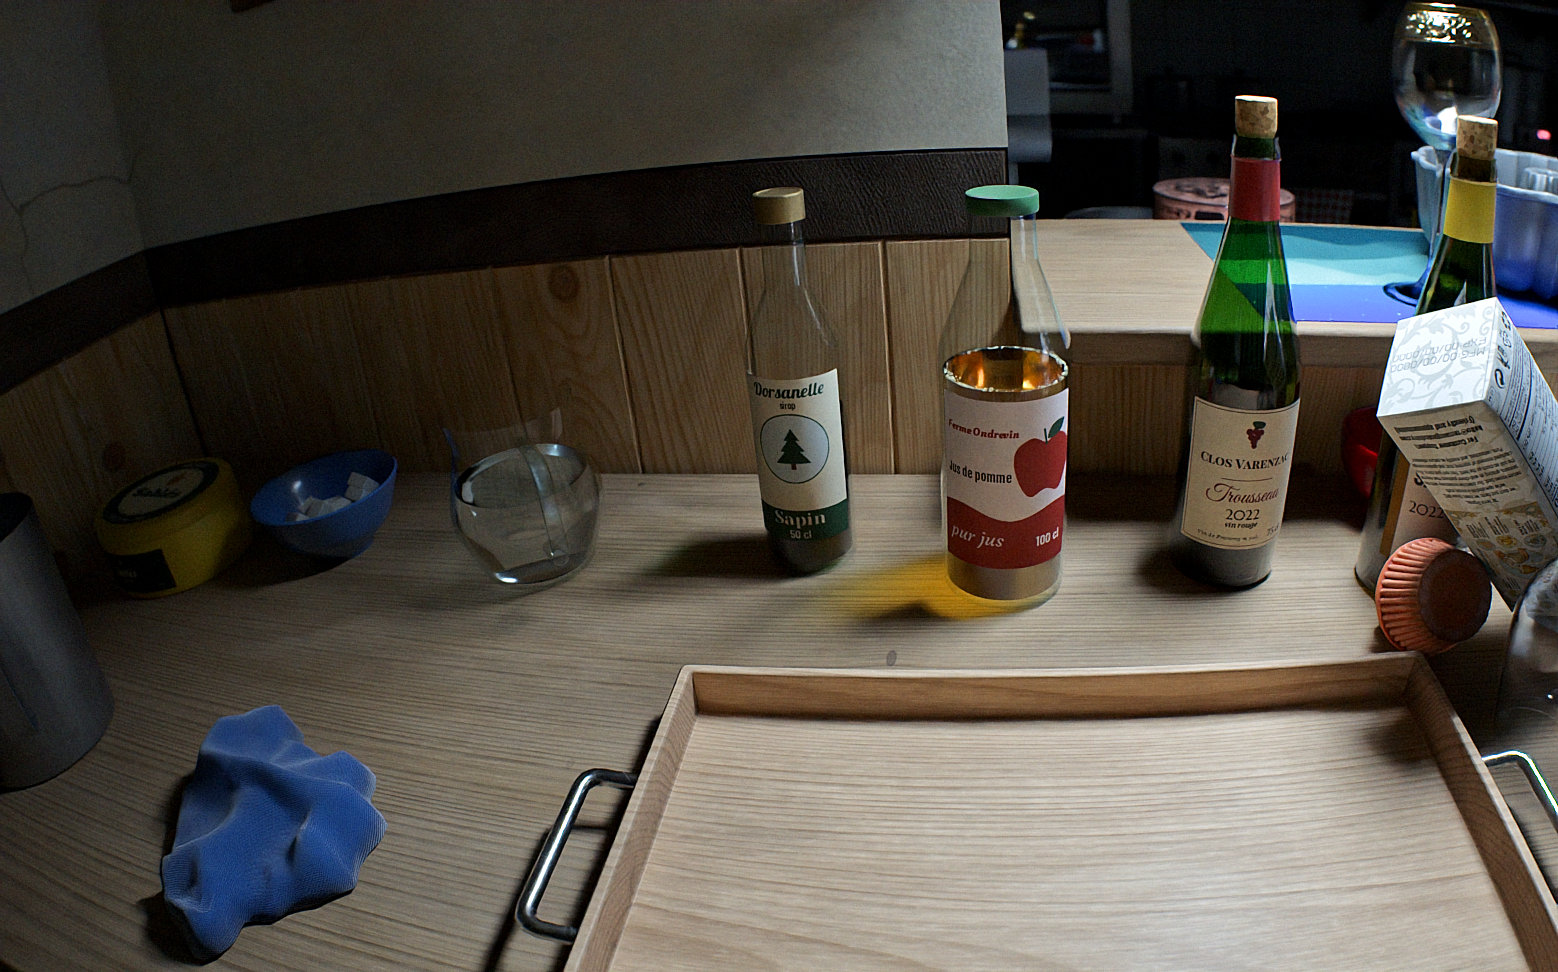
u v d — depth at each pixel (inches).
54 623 19.57
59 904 15.49
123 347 32.91
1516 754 14.18
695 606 25.25
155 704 22.40
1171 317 24.05
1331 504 25.95
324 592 27.48
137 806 18.62
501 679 22.95
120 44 29.61
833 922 15.24
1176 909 14.28
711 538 28.47
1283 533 24.93
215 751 17.69
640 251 29.80
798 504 25.02
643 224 29.21
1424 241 30.15
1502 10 113.75
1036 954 14.01
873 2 24.74
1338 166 108.61
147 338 34.27
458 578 27.65
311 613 26.40
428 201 30.29
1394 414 15.98
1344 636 20.39
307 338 33.92
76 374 30.42
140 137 31.37
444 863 17.32
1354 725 17.35
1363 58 124.88
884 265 28.38
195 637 25.49
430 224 30.67
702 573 26.72
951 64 25.11
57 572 20.45
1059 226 34.57
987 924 14.76
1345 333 22.23
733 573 26.57
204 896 14.96
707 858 16.91
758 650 23.21
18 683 18.25
